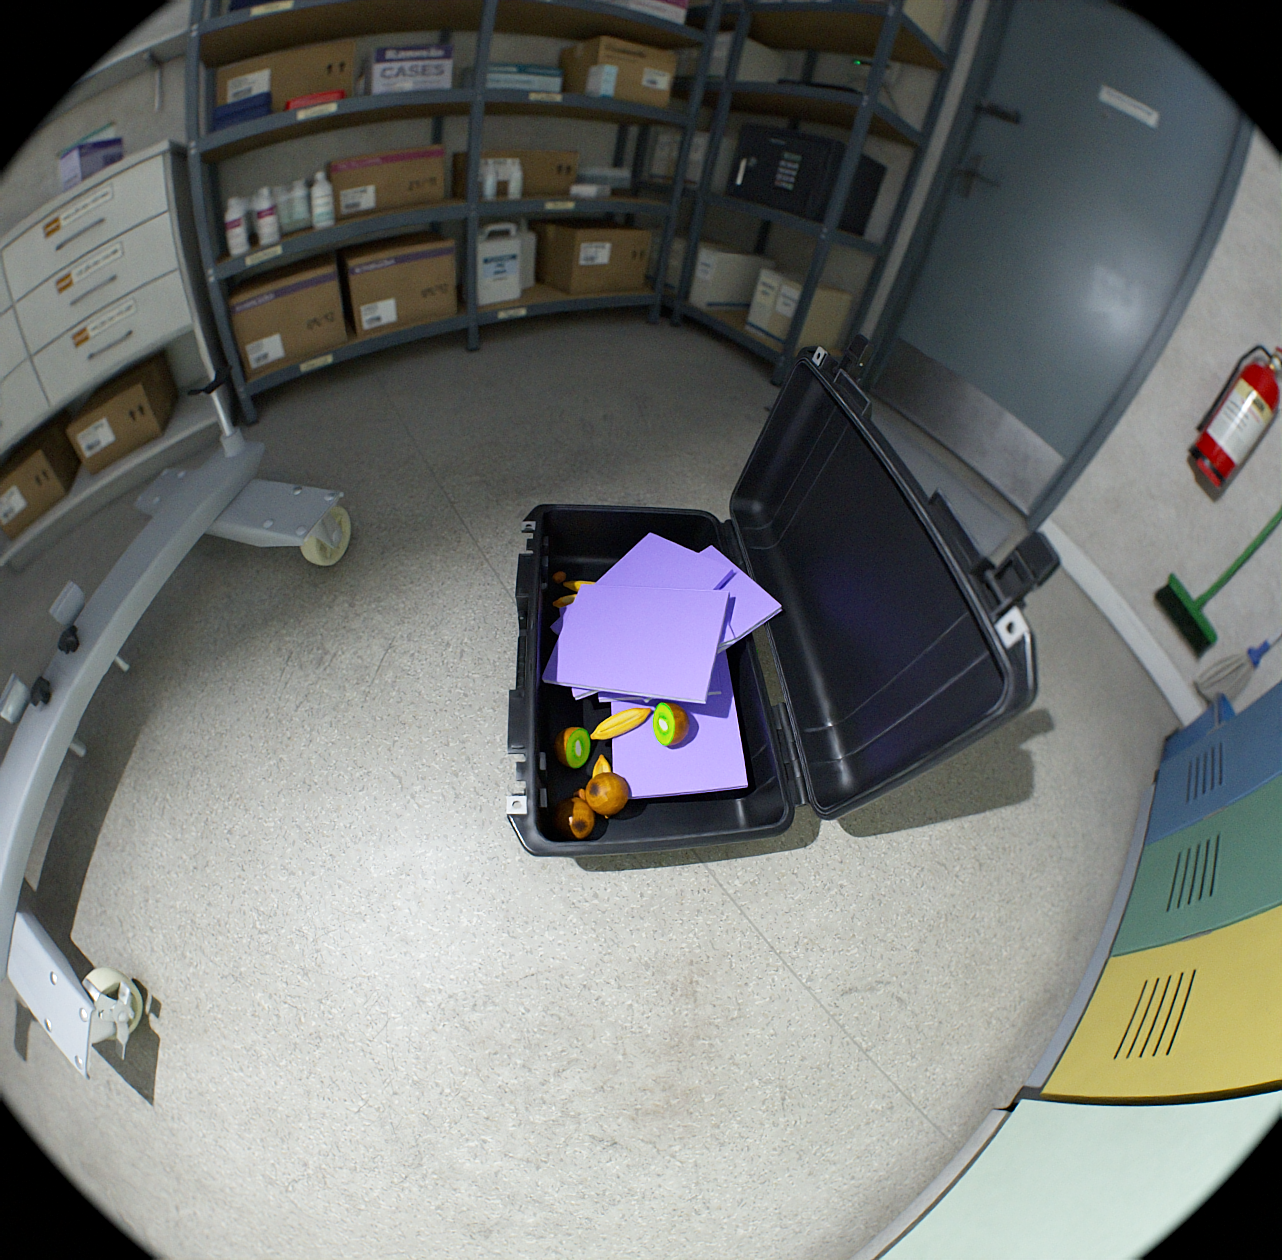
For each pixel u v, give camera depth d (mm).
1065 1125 200
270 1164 207
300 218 771
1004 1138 257
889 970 521
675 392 1327
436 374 1240
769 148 974
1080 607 1120
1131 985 340
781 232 1473
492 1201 273
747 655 658
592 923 530
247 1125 234
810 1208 290
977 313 1134
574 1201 292
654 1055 436
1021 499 1336
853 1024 473
